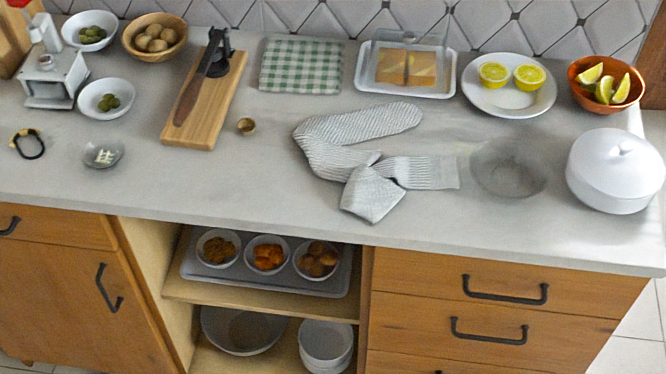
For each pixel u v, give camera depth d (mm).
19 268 1334
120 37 1321
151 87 1233
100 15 1320
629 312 1929
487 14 1225
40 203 1097
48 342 1618
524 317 1201
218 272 1455
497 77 1183
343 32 1304
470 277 1123
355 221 1048
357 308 1406
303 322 1657
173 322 1542
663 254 1009
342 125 1167
